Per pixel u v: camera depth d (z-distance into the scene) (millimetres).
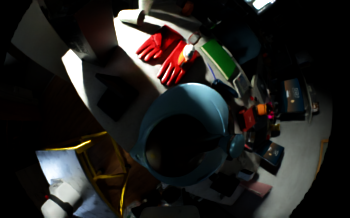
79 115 818
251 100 483
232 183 278
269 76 689
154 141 152
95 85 277
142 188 877
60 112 730
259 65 629
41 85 614
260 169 448
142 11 301
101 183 749
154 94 326
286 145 334
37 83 570
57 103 724
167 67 334
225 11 362
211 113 196
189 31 415
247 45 410
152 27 363
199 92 201
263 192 175
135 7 922
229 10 336
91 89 271
